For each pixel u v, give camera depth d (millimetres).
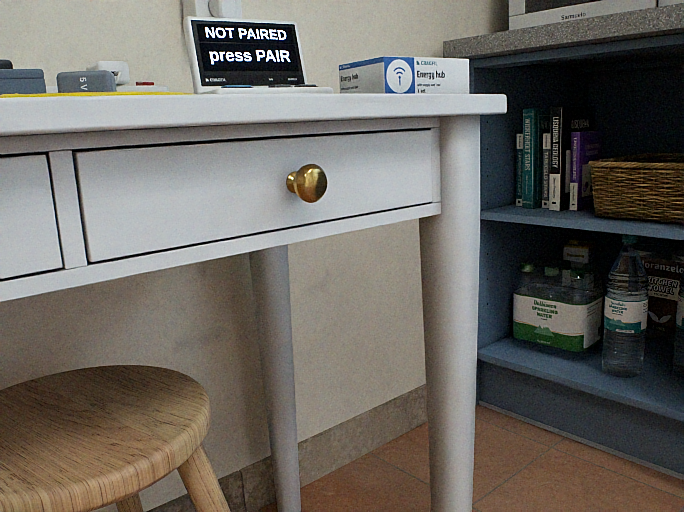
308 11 1106
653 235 1115
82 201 420
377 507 1156
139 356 974
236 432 1121
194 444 582
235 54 705
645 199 1164
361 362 1319
